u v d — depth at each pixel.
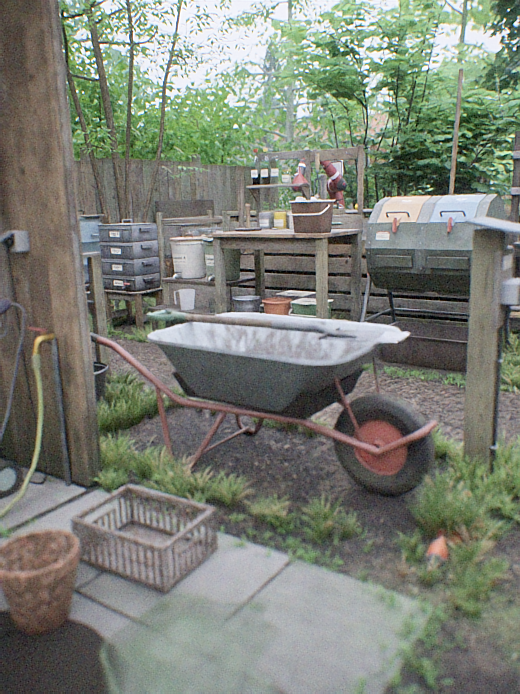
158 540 2.010
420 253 3.696
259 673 1.438
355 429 2.278
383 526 2.068
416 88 7.663
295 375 2.085
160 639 1.560
